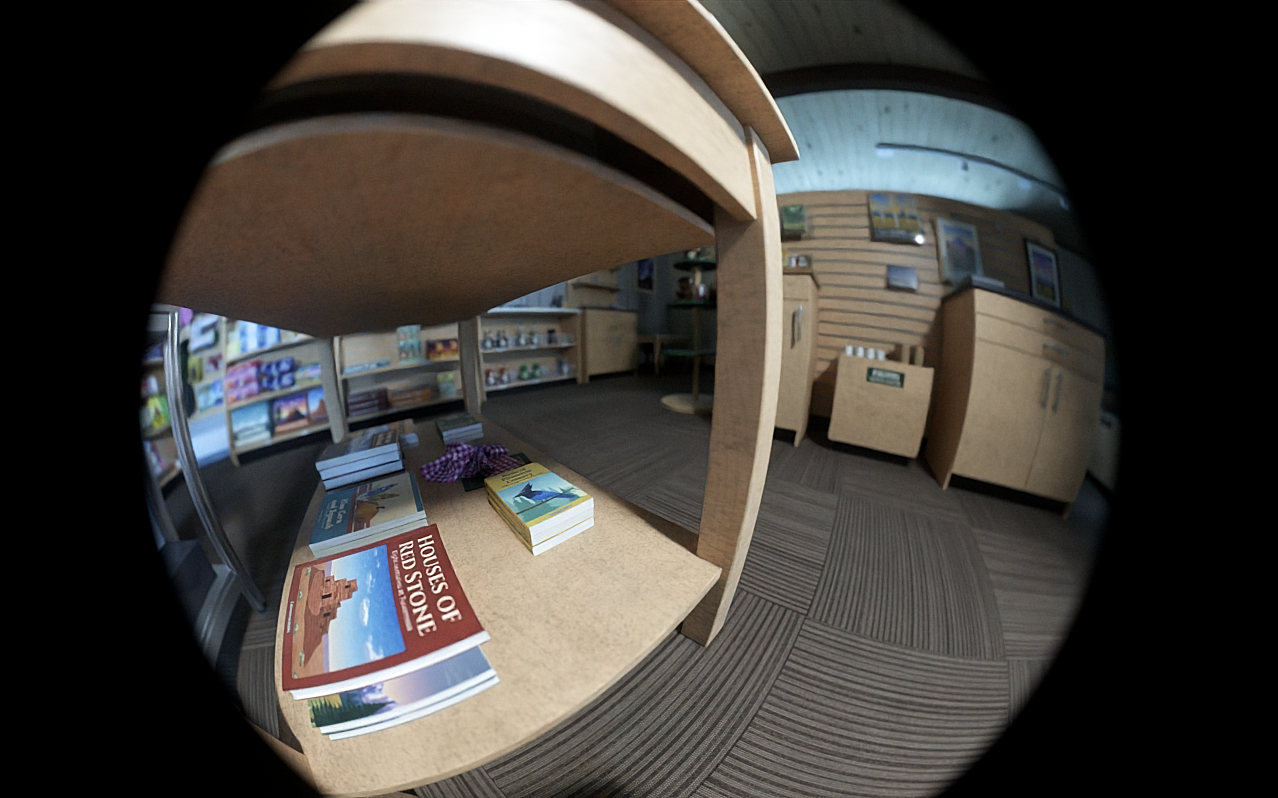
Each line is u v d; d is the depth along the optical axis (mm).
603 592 296
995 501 445
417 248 204
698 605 371
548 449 1309
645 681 319
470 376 1075
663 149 124
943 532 466
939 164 771
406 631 151
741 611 449
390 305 426
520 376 2763
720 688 291
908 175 1246
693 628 389
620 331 3505
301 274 131
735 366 273
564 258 338
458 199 140
